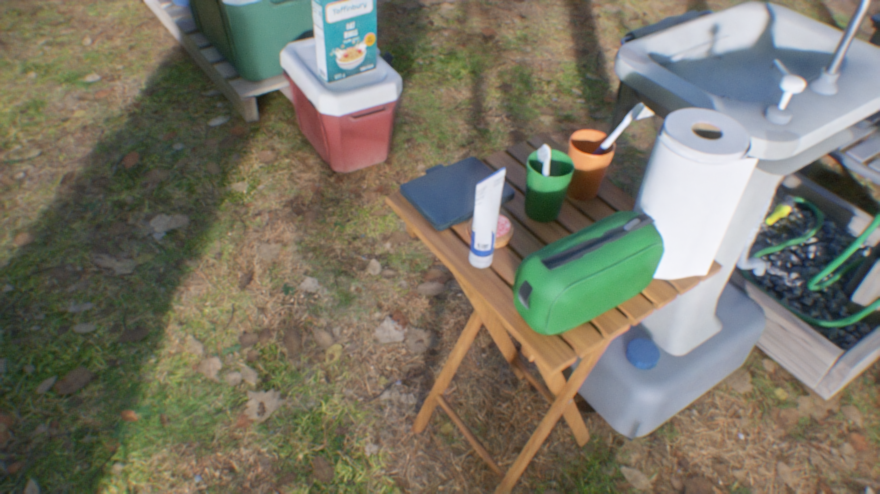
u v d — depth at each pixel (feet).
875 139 6.961
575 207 3.720
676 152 2.889
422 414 4.916
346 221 6.717
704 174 2.867
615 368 4.857
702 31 4.180
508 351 4.974
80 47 8.954
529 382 5.424
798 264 6.251
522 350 3.122
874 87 3.615
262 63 7.704
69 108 7.914
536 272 2.816
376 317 5.842
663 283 3.303
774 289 6.003
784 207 6.588
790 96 3.511
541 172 3.597
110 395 5.161
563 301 2.789
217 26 7.799
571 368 5.284
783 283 6.012
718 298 5.370
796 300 5.901
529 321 2.941
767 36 4.288
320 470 4.794
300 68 6.864
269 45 7.603
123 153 7.348
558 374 3.840
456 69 8.998
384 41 9.454
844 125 3.472
